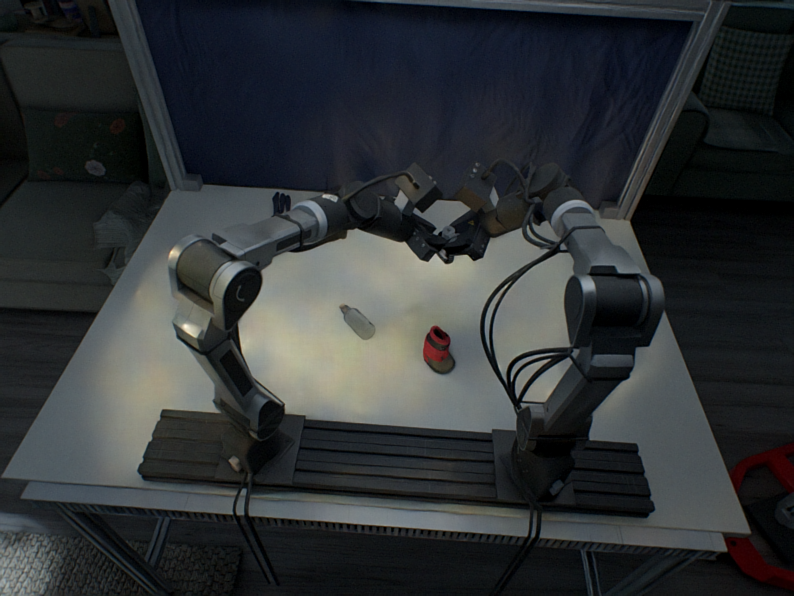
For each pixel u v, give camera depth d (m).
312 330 1.138
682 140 2.564
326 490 0.883
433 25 1.145
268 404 0.762
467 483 0.882
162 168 2.112
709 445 0.984
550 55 1.176
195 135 1.386
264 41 1.191
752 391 2.142
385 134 1.345
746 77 2.752
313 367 1.072
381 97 1.276
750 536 1.744
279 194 1.436
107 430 0.961
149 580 1.396
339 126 1.339
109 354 1.076
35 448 0.932
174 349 1.090
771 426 2.033
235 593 1.574
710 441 0.990
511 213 0.821
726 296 2.511
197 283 0.586
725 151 2.597
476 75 1.225
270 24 1.164
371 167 1.424
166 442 0.906
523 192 0.768
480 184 0.821
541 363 1.100
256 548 1.662
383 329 1.148
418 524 0.869
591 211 0.706
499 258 1.319
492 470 0.893
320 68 1.236
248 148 1.403
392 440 0.924
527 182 0.769
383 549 1.674
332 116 1.323
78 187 2.170
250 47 1.203
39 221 2.016
